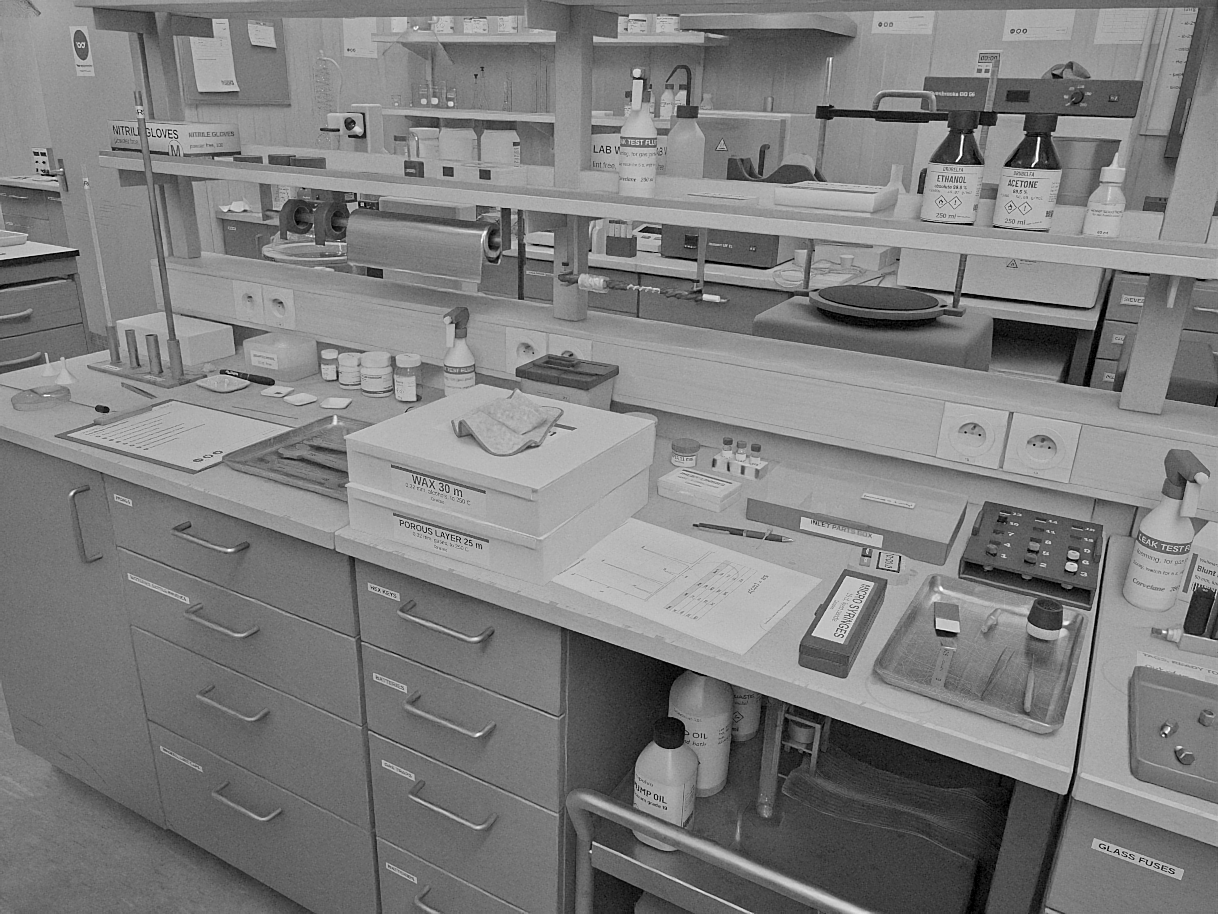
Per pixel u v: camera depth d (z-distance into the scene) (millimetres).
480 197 1487
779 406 1438
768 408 1448
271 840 1616
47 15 4160
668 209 1335
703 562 1184
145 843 1901
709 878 1207
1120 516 1293
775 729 1495
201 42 3975
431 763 1332
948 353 1554
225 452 1477
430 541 1182
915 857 1250
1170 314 1190
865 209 1205
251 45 4192
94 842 1900
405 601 1253
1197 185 1135
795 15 2997
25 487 1664
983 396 1289
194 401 1719
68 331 2931
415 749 1340
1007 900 983
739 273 3114
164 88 1966
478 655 1215
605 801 1147
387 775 1392
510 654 1185
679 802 1217
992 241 1138
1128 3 1199
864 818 1297
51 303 2867
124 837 1914
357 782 1436
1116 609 1104
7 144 5910
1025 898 972
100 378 1833
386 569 1252
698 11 1508
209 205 4183
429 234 1585
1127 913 881
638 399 1560
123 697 1722
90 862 1851
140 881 1811
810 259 1763
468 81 4218
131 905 1758
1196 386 1309
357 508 1229
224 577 1445
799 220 1248
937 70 3269
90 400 1707
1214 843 791
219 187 4209
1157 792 811
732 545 1232
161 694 1650
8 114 5880
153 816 1808
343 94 4591
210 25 2051
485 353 1691
